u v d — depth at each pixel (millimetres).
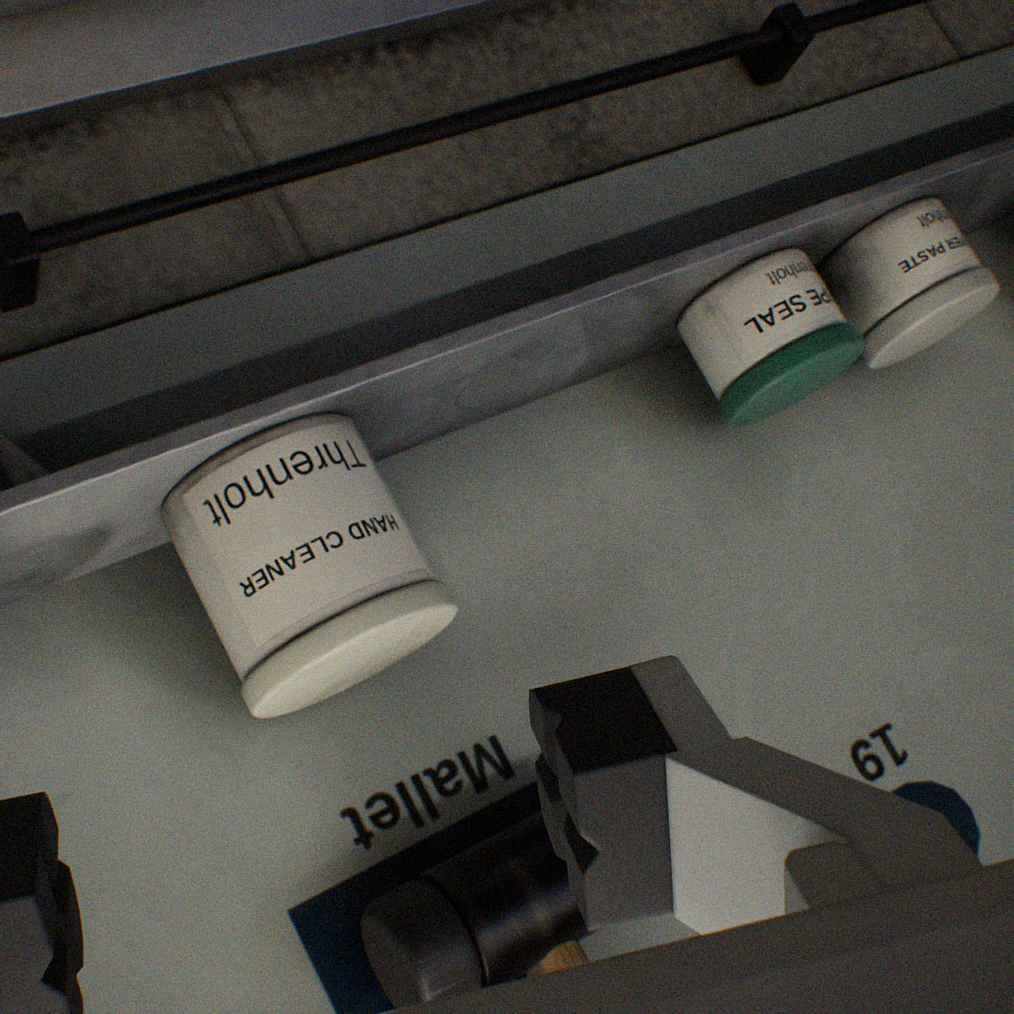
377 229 755
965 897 102
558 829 149
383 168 770
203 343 676
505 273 742
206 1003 572
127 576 625
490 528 686
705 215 795
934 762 712
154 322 673
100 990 562
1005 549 774
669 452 732
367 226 753
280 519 559
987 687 738
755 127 830
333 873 605
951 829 119
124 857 583
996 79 906
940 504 771
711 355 698
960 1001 94
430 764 635
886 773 702
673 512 720
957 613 749
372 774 626
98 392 652
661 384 746
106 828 585
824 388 776
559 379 707
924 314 716
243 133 756
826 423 768
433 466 689
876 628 731
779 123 837
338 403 586
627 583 697
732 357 689
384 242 727
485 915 554
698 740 135
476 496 690
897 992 95
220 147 744
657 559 707
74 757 591
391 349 705
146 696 609
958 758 717
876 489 762
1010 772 723
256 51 743
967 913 100
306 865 603
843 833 120
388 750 632
